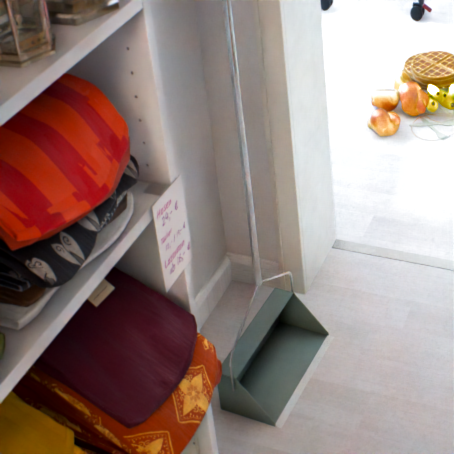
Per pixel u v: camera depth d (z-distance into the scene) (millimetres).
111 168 1214
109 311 1362
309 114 2132
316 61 2138
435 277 2276
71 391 1293
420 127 2856
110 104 1262
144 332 1376
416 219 2472
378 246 2383
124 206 1288
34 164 1130
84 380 1281
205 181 2125
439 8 3571
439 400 1952
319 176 2241
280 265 2215
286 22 1946
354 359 2057
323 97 2209
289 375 2021
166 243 1378
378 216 2488
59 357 1286
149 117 1331
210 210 2165
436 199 2544
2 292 1128
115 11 1196
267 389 1989
